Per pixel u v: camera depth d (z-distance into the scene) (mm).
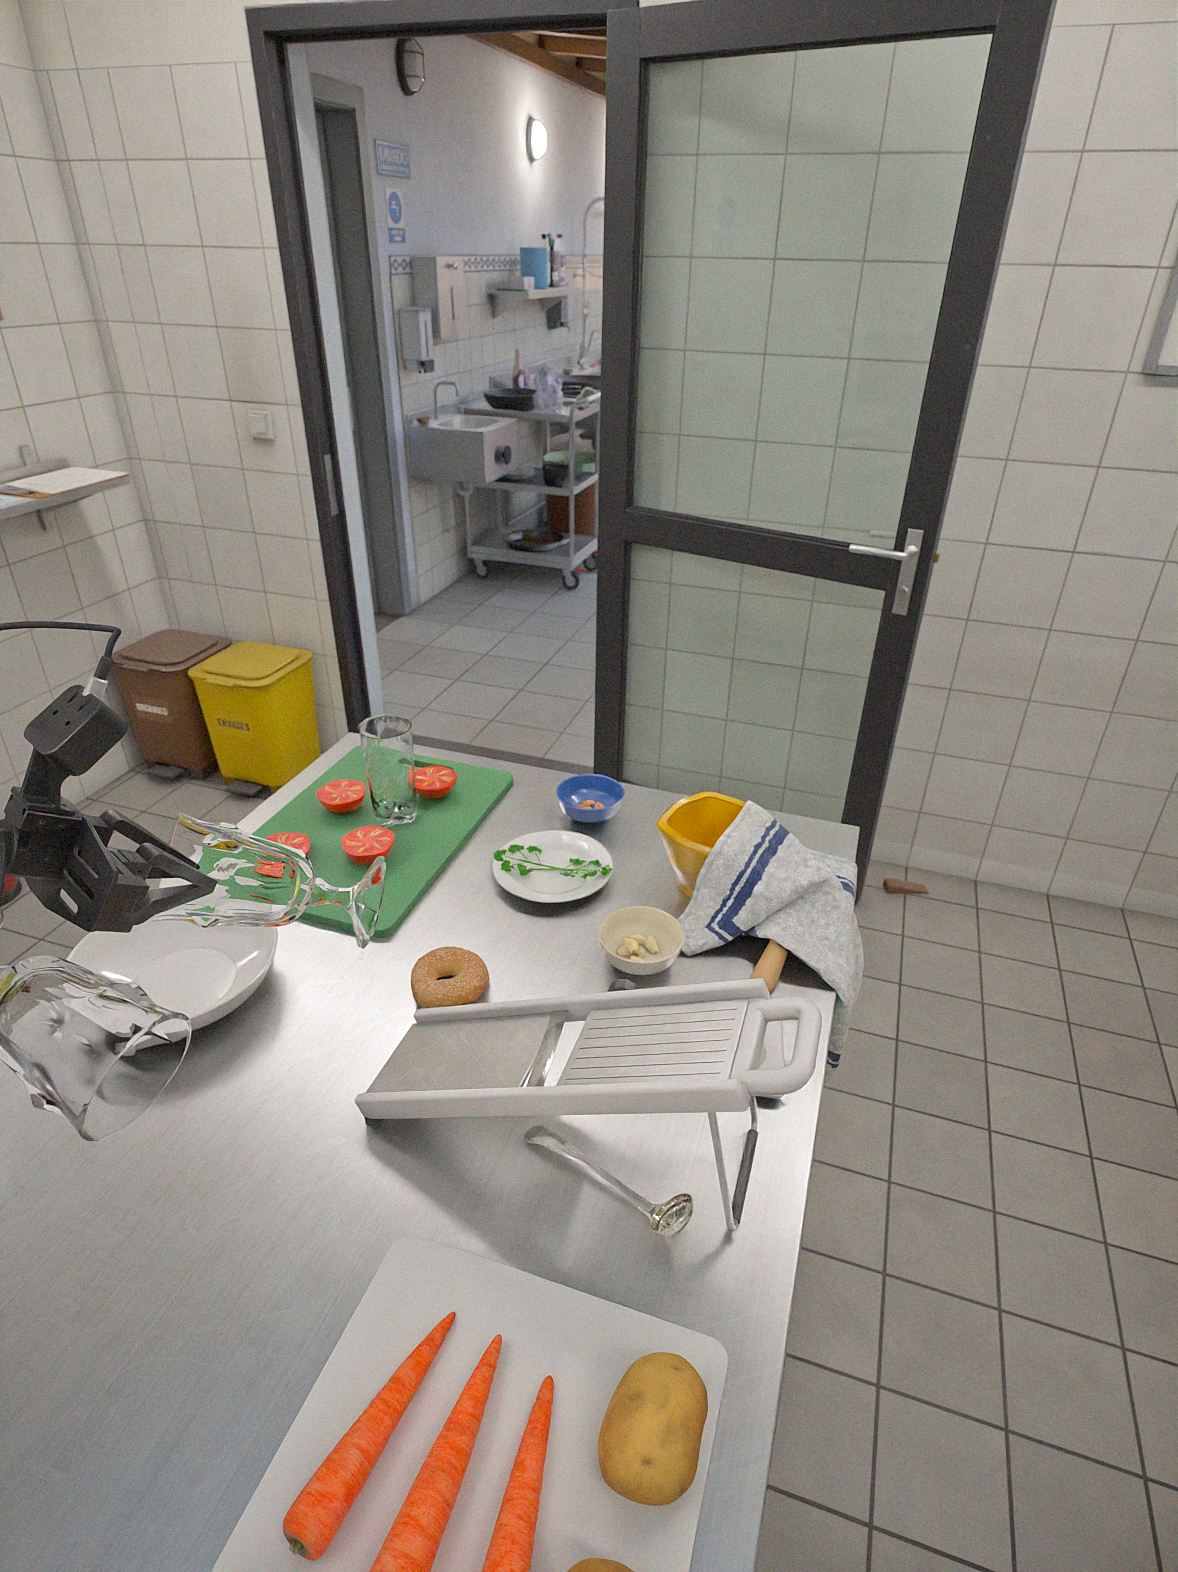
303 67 2385
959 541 2232
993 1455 1396
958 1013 2208
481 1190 785
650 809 1323
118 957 1007
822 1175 1814
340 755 1447
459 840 1223
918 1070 2052
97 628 564
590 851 1205
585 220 5626
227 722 2882
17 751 2709
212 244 2472
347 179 3567
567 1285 714
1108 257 1870
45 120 2444
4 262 2406
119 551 2938
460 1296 692
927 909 2556
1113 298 1901
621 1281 718
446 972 1002
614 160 2025
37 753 554
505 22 2038
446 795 1322
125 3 2240
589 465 5068
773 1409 640
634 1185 791
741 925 1045
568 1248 741
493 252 4735
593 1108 721
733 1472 607
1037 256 1907
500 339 4978
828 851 1238
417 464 4282
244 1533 563
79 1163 801
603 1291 711
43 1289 704
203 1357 664
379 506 4239
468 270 4499
